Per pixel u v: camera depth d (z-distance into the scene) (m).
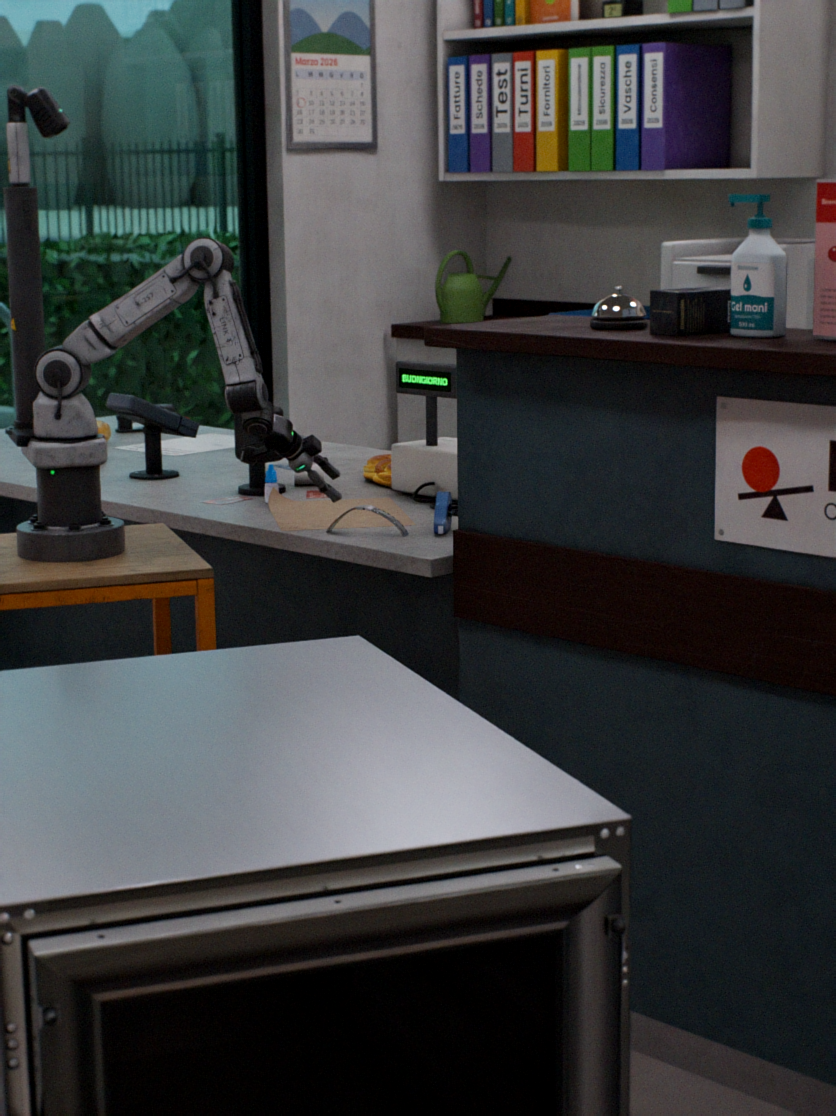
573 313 5.337
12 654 4.497
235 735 1.978
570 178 5.287
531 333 2.856
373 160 5.577
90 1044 1.551
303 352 5.485
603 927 1.686
